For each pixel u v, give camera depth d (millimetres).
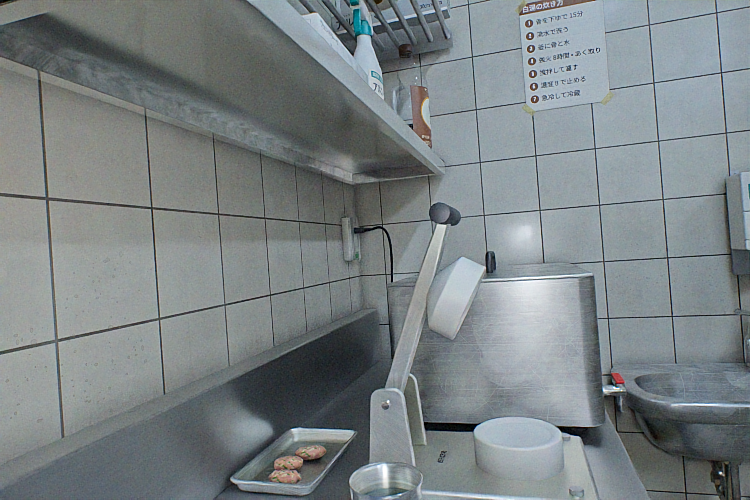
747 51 1176
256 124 849
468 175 1370
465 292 620
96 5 433
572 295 768
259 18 411
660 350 1237
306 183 1136
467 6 1365
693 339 1216
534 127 1318
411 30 1389
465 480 610
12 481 404
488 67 1351
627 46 1251
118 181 600
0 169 463
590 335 765
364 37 958
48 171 511
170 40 510
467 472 631
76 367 525
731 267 1191
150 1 433
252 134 910
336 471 711
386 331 1444
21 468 427
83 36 488
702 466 1213
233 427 705
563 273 798
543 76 1308
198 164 754
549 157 1308
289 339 999
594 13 1271
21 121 486
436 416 832
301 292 1069
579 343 766
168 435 579
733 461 950
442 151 1390
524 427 678
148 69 581
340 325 1151
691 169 1213
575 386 768
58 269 513
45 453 459
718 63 1194
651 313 1242
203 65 581
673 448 984
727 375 1121
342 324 1165
